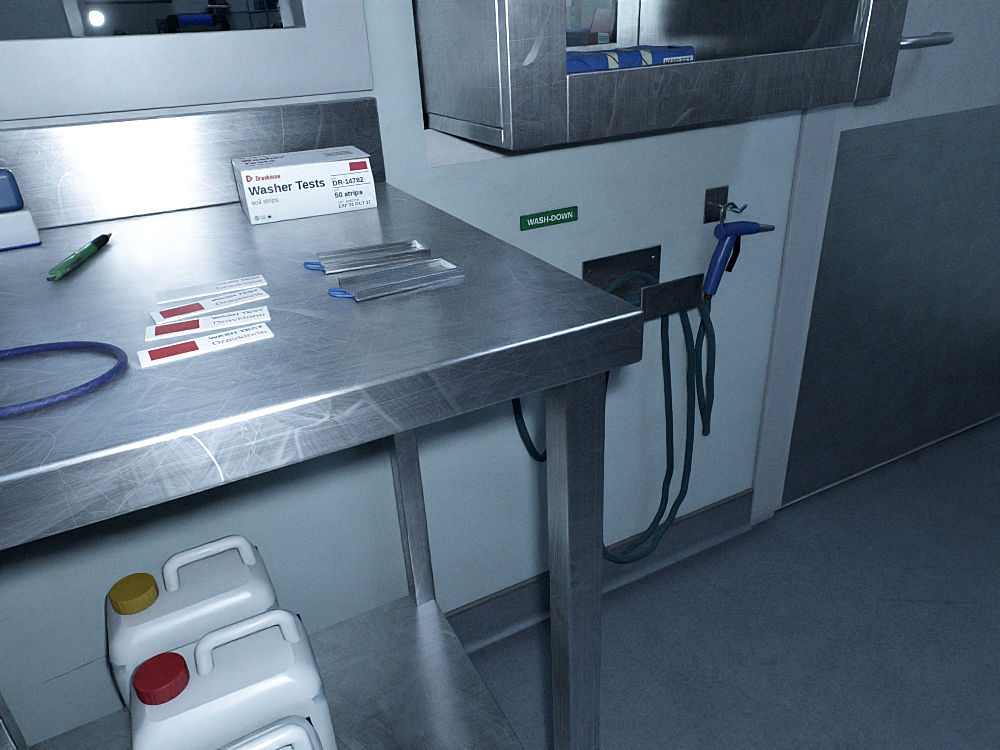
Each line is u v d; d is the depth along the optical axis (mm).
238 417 379
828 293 1461
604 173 1112
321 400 397
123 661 822
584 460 553
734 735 1185
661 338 1253
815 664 1303
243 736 708
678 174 1179
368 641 1116
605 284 1193
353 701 1019
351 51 866
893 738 1170
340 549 1152
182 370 431
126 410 389
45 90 746
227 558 928
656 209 1186
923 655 1312
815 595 1452
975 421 1953
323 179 750
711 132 1177
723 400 1452
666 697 1255
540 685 1289
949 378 1806
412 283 539
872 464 1796
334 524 1129
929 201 1497
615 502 1418
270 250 654
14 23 4121
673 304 1104
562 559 600
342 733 975
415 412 428
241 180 723
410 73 918
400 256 600
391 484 1150
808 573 1508
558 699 692
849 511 1682
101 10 7079
